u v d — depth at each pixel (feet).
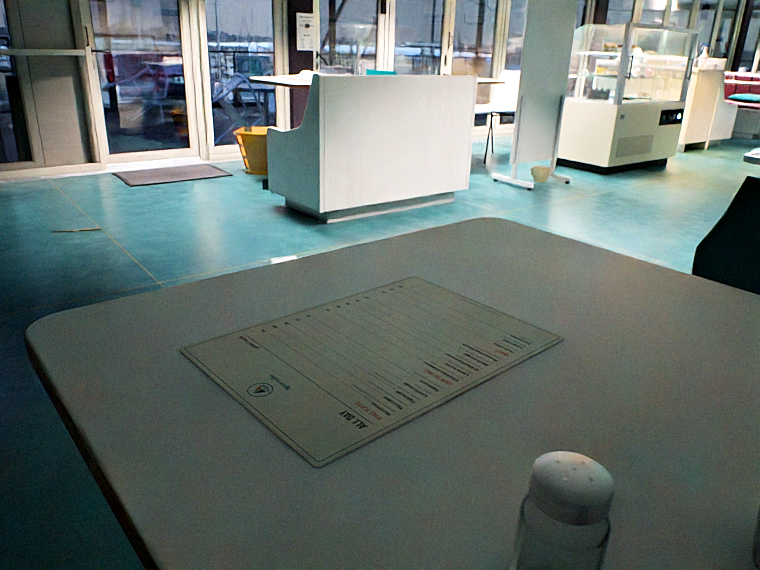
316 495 1.196
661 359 1.783
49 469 4.745
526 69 14.201
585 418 1.482
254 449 1.323
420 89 11.629
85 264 8.980
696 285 2.371
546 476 0.871
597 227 11.921
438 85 11.882
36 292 7.952
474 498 1.205
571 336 1.906
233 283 2.211
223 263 9.237
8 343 6.628
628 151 17.173
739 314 2.118
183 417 1.424
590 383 1.640
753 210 3.533
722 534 1.134
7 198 12.336
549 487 0.854
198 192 13.366
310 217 11.808
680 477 1.286
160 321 1.895
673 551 1.092
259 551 1.059
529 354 1.775
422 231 2.914
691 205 14.004
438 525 1.133
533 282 2.334
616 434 1.424
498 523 1.144
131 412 1.434
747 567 1.061
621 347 1.847
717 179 17.138
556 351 1.807
